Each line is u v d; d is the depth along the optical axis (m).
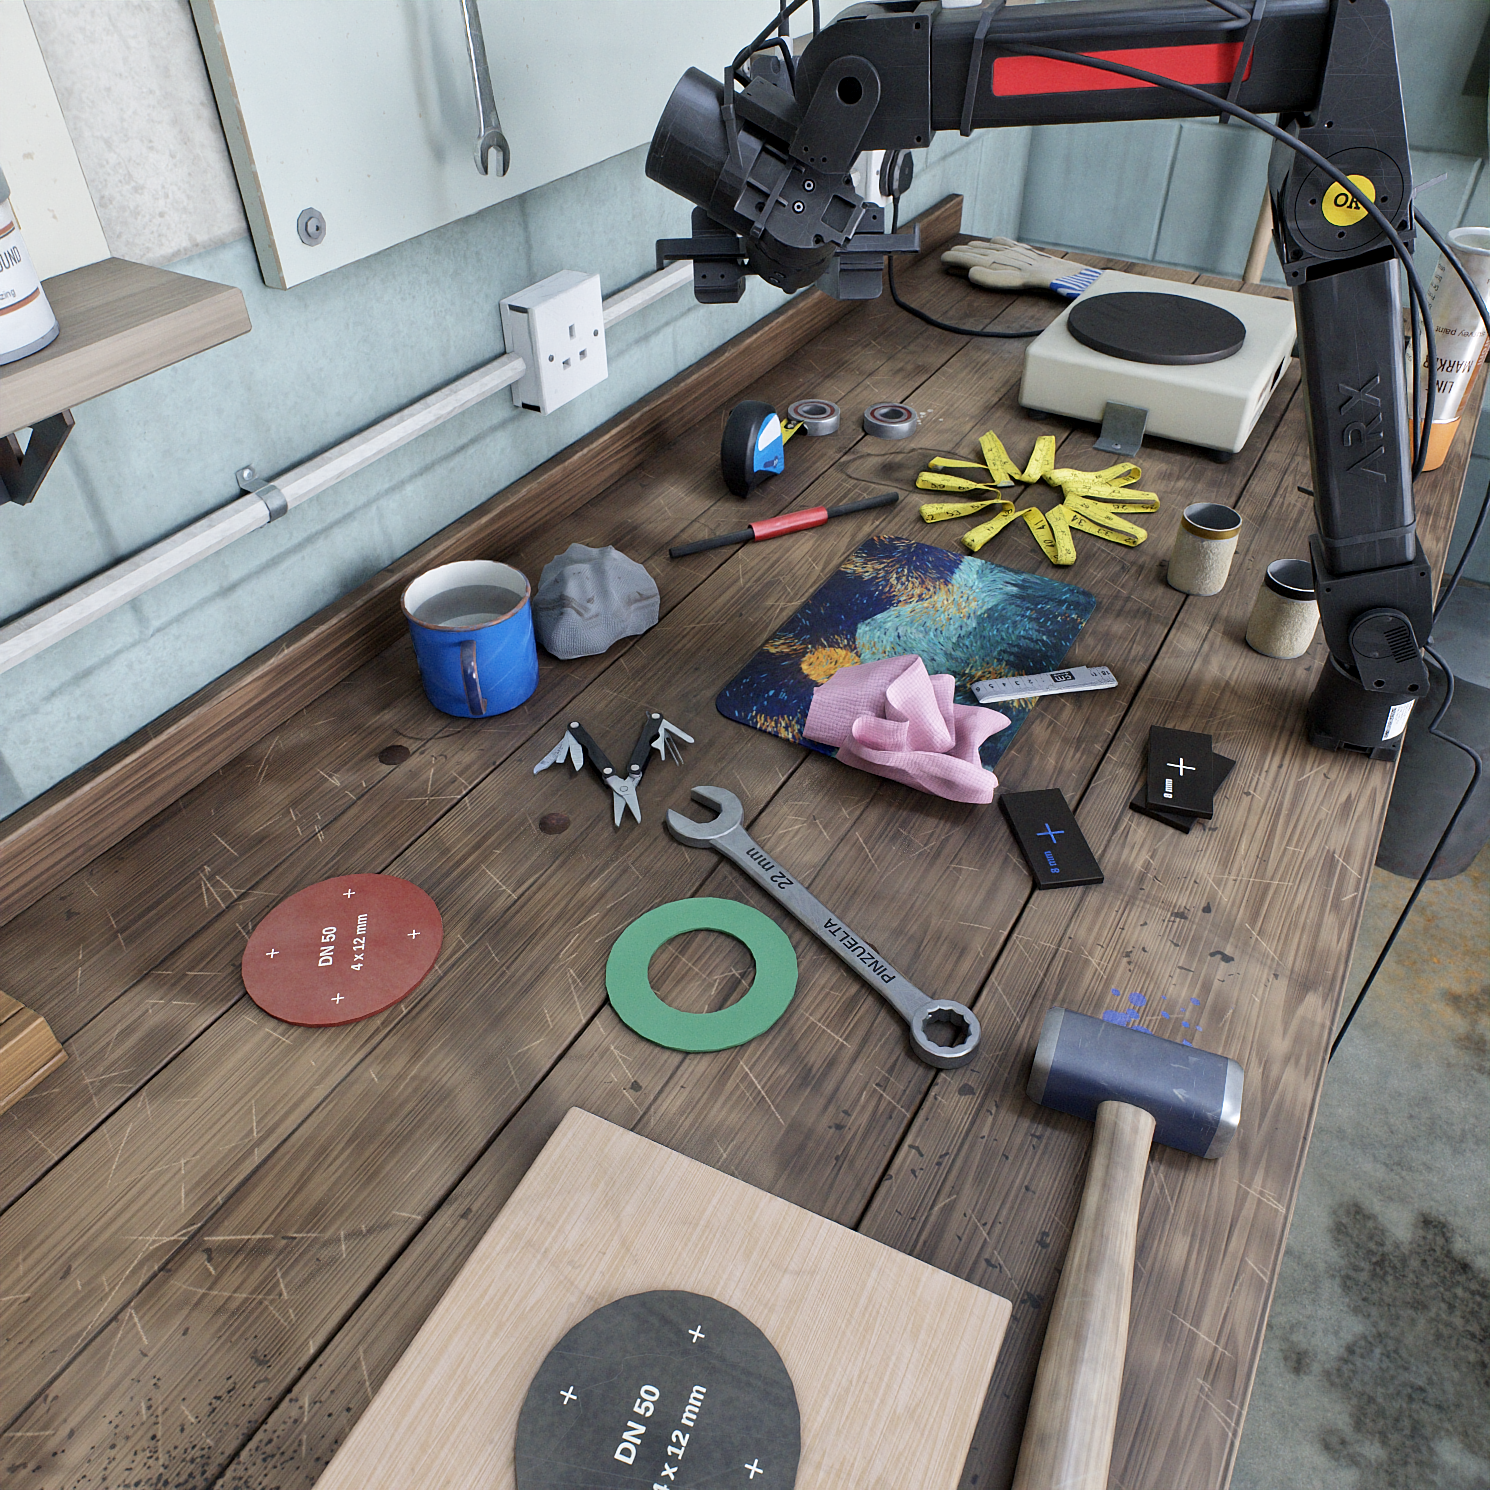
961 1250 0.537
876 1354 0.482
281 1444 0.476
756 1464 0.448
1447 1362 1.359
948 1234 0.543
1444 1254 1.456
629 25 0.906
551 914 0.691
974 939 0.677
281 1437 0.478
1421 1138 1.577
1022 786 0.776
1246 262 1.736
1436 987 1.768
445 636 0.780
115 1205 0.554
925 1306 0.496
